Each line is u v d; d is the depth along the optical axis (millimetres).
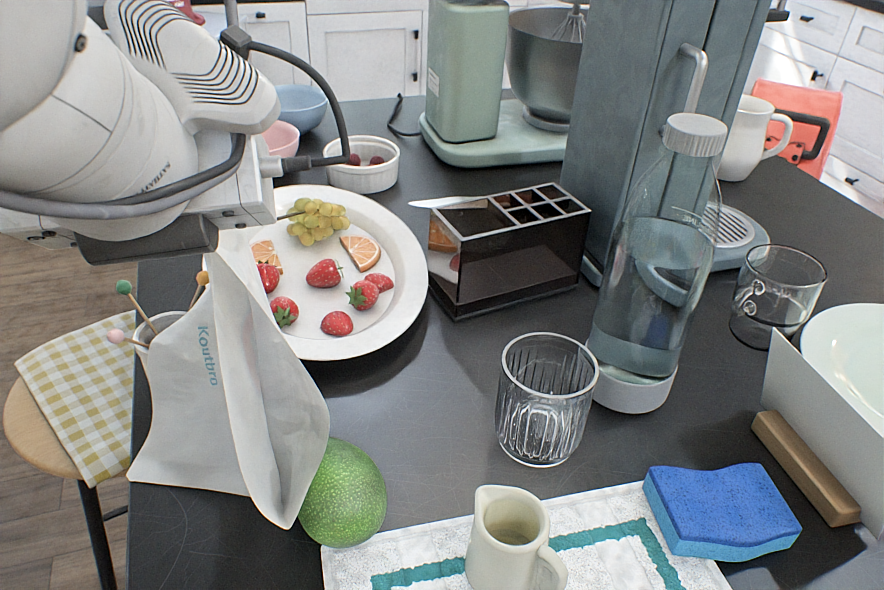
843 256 869
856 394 650
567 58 963
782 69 2530
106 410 946
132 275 2317
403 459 573
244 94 303
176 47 302
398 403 626
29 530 1518
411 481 555
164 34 302
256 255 787
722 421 625
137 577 478
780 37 2506
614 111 689
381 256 811
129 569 483
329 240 835
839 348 701
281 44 2479
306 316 713
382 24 2547
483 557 449
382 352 682
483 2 926
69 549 1484
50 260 2368
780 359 577
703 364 688
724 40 631
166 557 492
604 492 550
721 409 637
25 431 917
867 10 2166
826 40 2325
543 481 561
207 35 306
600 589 481
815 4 2343
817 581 498
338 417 609
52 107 209
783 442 579
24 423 928
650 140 672
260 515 523
